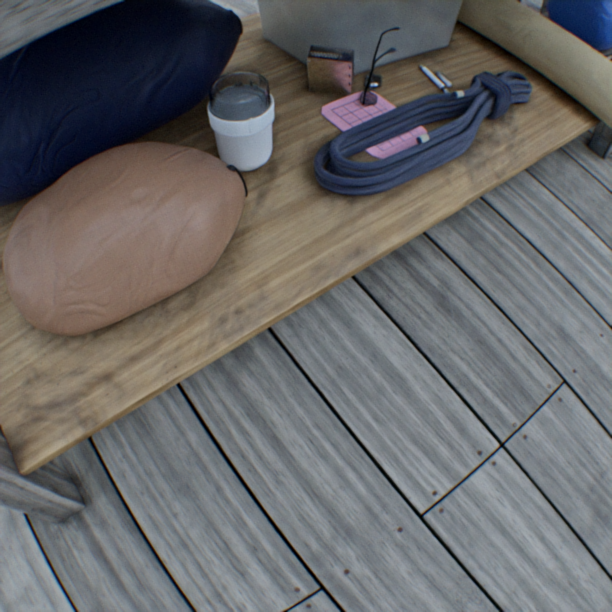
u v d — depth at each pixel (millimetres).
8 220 731
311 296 656
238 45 1004
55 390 574
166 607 614
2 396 565
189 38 692
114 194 528
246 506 710
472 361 841
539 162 1129
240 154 726
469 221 1012
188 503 710
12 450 526
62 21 210
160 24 662
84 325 553
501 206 1038
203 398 805
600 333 867
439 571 649
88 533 670
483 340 862
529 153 819
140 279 567
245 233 707
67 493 646
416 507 708
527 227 1008
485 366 835
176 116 791
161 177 558
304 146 807
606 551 636
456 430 775
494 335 868
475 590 627
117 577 634
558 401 795
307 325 880
